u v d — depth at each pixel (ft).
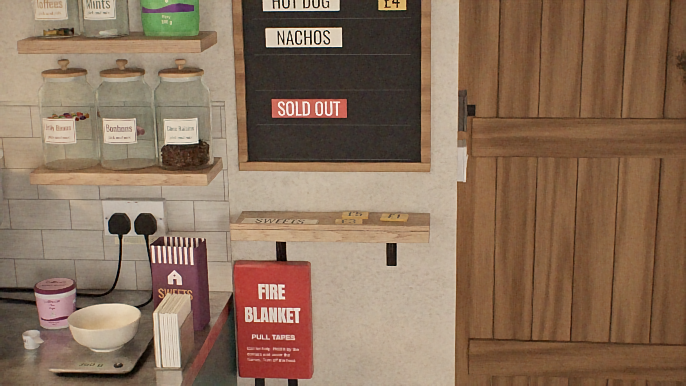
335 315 8.424
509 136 11.532
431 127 7.960
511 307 12.108
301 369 8.425
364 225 7.694
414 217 8.007
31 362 7.169
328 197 8.178
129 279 8.485
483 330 12.218
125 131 7.690
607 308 11.982
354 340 8.463
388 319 8.390
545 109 11.484
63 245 8.464
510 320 12.149
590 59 11.294
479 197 11.819
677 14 11.075
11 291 8.522
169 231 8.347
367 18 7.757
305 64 7.888
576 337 12.113
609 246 11.795
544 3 11.198
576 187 11.710
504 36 11.333
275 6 7.778
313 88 7.929
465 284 12.099
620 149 11.432
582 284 11.943
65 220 8.407
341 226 7.709
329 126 7.992
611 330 12.044
